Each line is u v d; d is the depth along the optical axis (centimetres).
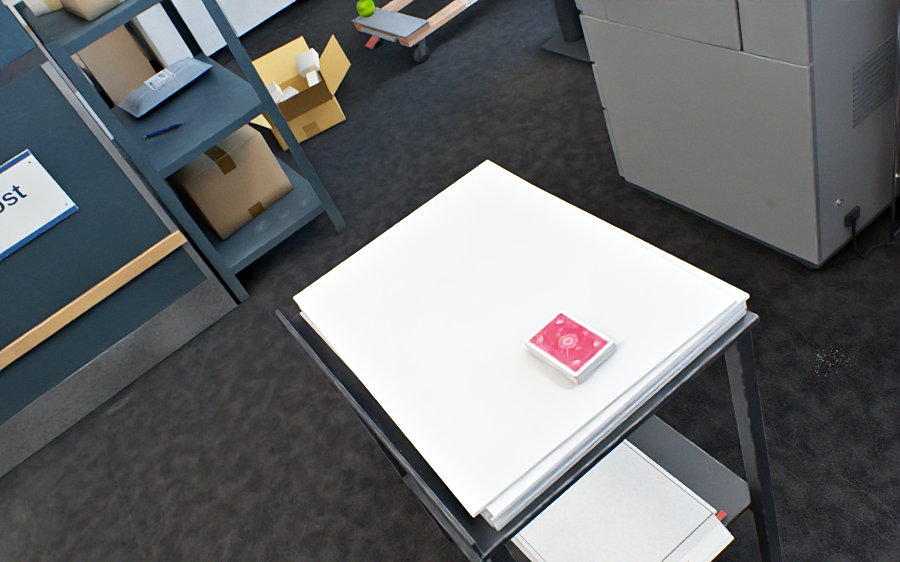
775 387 158.9
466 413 89.1
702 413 160.8
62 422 233.4
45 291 214.1
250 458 199.0
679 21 154.0
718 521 115.7
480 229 112.3
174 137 229.8
